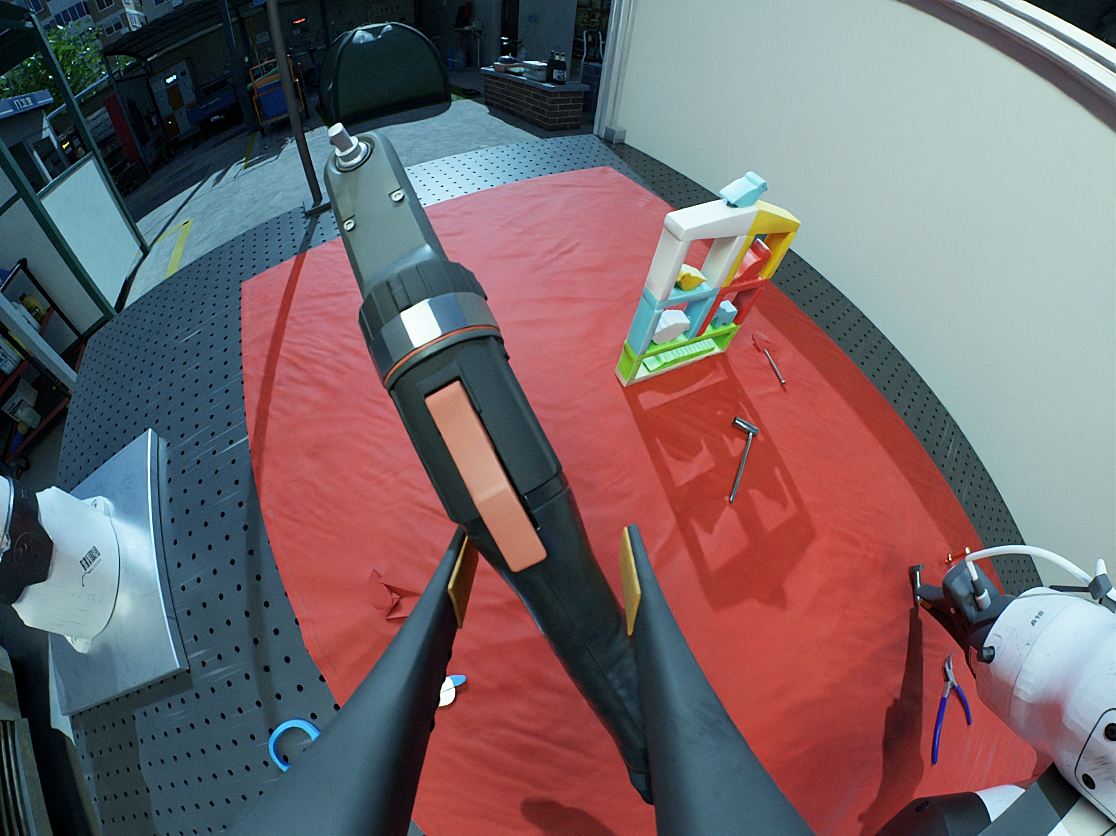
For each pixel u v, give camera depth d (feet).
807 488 1.074
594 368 1.259
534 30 11.433
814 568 0.931
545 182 1.982
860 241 1.474
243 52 11.983
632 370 1.146
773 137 1.574
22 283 1.930
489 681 0.754
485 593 0.869
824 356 1.412
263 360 1.187
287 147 8.895
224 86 11.442
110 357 1.142
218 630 0.695
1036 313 0.705
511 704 0.727
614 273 1.542
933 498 1.068
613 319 1.390
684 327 1.074
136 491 0.796
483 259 1.535
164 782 0.348
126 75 6.796
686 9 1.385
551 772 0.637
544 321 1.357
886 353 1.501
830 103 1.169
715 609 0.872
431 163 2.119
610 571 0.920
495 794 0.593
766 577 0.919
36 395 2.746
